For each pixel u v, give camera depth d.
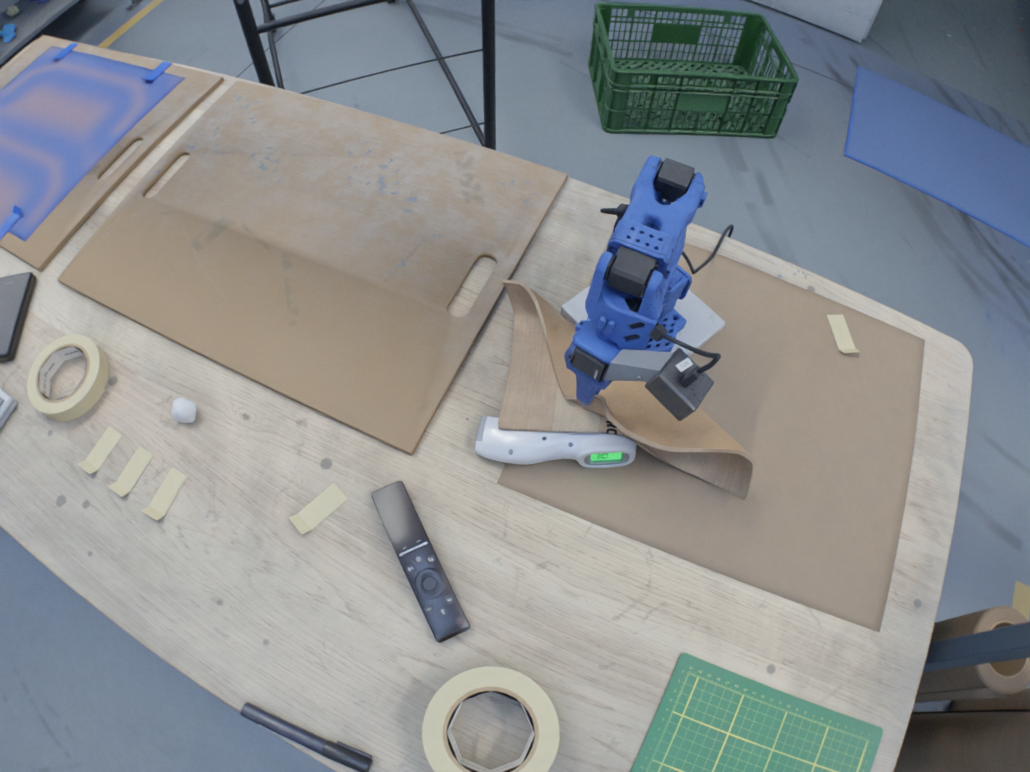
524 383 0.697
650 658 0.581
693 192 0.552
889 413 0.695
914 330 0.748
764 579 0.612
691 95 1.812
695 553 0.627
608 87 1.816
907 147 1.959
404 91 2.037
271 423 0.693
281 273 0.774
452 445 0.682
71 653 1.230
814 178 1.871
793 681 0.565
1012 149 2.000
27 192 0.860
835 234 1.767
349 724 0.553
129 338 0.744
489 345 0.736
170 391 0.710
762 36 1.924
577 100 2.013
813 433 0.684
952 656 0.622
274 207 0.824
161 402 0.704
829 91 2.087
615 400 0.645
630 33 2.002
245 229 0.808
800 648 0.579
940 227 1.797
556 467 0.670
